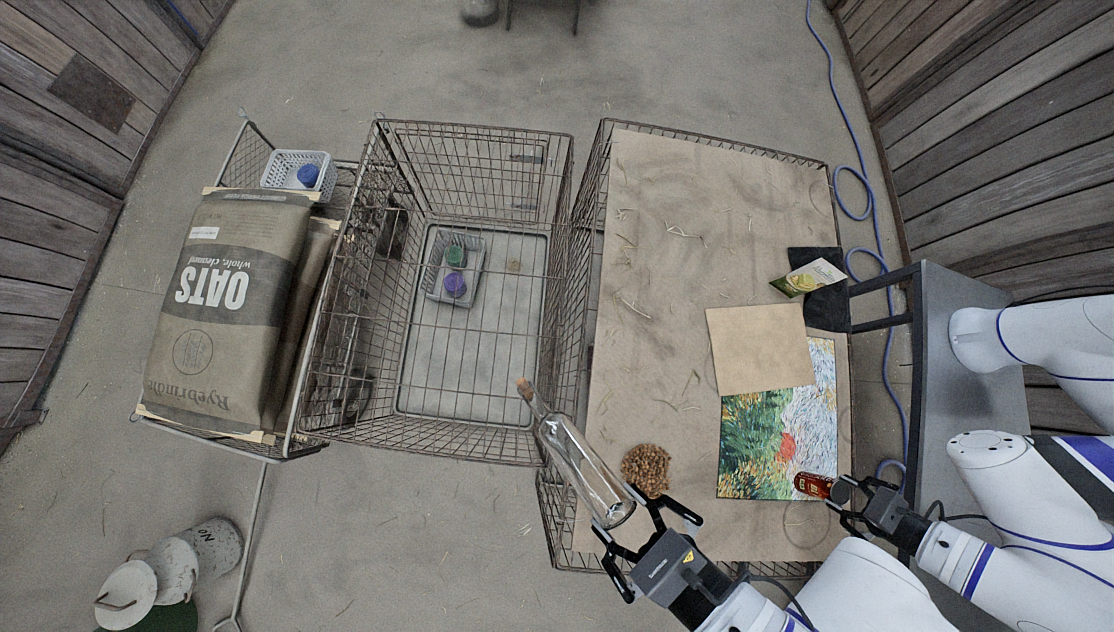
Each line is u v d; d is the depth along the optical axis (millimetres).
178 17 1869
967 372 852
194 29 1953
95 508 1321
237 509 1370
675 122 2013
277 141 1894
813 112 2104
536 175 1875
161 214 1748
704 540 734
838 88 2187
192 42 2006
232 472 1413
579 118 1989
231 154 1168
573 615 1320
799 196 990
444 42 2132
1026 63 1314
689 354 851
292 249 976
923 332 894
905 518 536
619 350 848
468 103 1995
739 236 944
